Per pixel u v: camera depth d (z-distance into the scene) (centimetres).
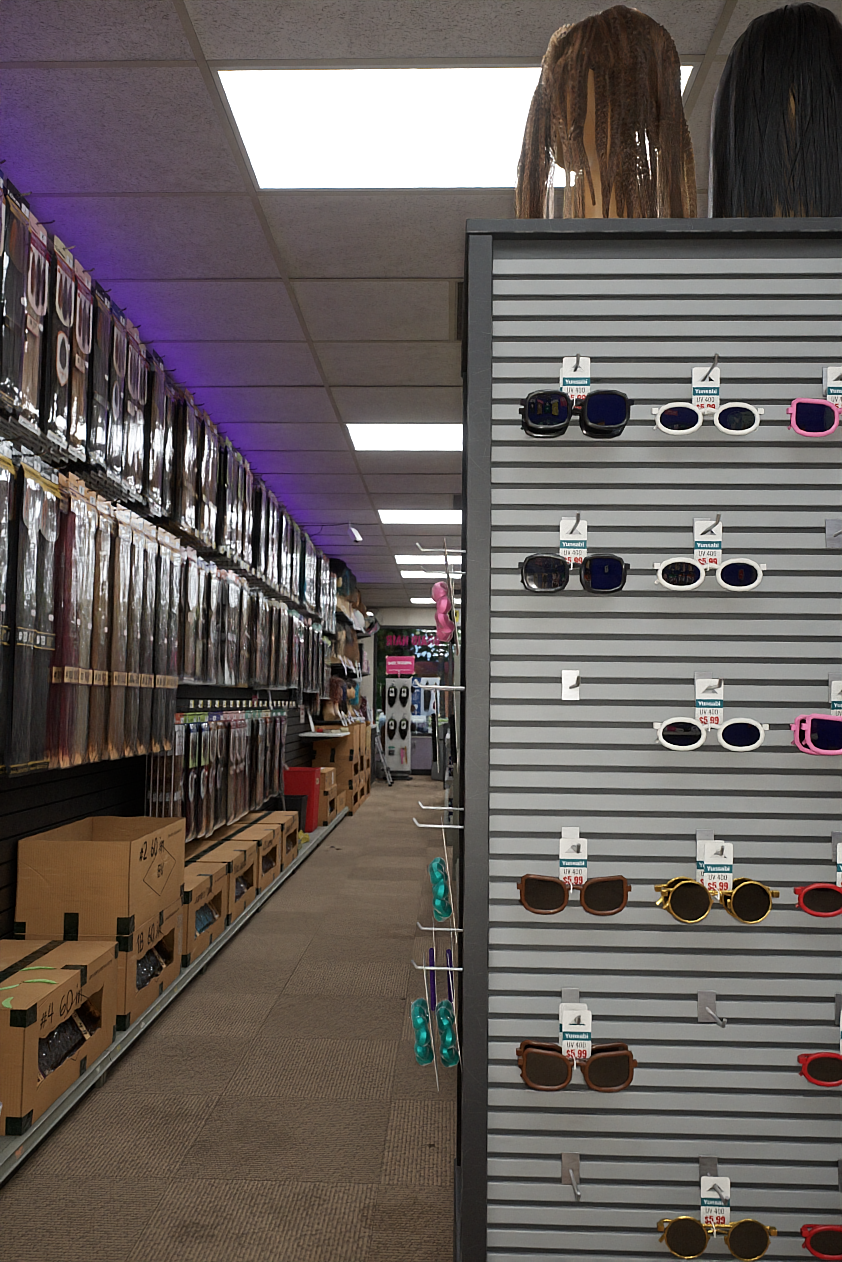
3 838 311.4
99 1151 250.1
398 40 228.3
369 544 960.1
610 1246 120.4
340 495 732.1
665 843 123.9
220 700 600.7
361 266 347.4
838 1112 120.8
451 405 507.4
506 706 125.8
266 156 277.3
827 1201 120.0
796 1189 120.6
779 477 126.9
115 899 314.5
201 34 226.8
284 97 250.1
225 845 510.5
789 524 126.4
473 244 129.3
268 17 220.9
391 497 736.9
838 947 122.2
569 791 125.3
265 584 644.6
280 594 672.1
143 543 377.3
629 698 125.4
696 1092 121.9
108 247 334.6
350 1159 247.3
